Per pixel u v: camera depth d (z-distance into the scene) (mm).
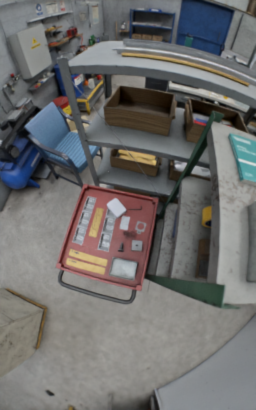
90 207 844
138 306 1342
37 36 1068
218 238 244
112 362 1093
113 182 955
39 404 742
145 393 921
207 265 455
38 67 1375
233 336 1149
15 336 745
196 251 501
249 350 813
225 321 1234
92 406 820
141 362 1095
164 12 1773
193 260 489
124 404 851
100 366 1068
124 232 791
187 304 1338
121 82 2991
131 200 863
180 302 1350
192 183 610
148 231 795
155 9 1762
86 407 806
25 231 1619
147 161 985
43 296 1345
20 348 777
